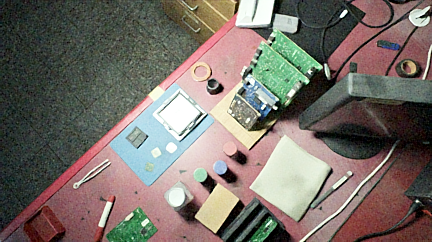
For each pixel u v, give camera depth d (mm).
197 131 741
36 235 672
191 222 688
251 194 702
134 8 1759
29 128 1576
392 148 721
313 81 775
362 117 511
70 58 1680
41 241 670
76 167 725
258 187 699
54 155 1537
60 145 1550
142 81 1637
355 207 695
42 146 1550
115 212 696
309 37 804
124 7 1762
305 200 682
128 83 1635
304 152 719
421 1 774
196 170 648
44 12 1761
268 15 770
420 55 789
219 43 807
